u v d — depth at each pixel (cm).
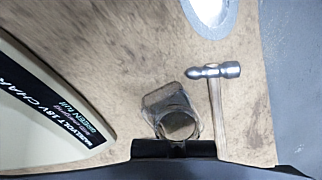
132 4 28.3
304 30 123.1
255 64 38.2
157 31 29.9
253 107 44.0
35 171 36.1
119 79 31.4
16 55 26.5
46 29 28.1
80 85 30.7
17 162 29.3
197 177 7.7
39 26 28.0
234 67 34.3
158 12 29.2
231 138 46.9
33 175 6.1
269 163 58.1
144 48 30.3
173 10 29.5
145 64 31.4
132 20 28.8
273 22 113.2
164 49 31.2
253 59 37.5
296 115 162.9
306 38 126.4
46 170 36.4
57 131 28.2
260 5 106.8
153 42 30.3
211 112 40.7
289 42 123.2
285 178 9.3
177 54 32.1
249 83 40.2
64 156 29.8
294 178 9.5
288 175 9.3
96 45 29.1
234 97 40.7
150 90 33.7
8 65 26.2
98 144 31.7
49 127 27.8
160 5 29.0
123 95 32.7
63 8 27.7
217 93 36.7
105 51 29.5
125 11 28.4
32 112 27.0
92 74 30.4
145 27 29.4
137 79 32.1
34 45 28.6
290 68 134.2
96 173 6.4
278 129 164.5
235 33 33.7
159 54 31.3
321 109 170.2
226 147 45.4
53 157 29.6
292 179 9.5
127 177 6.7
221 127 41.5
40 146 28.6
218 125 40.9
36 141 28.2
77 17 28.0
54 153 29.3
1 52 26.1
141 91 33.3
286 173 9.2
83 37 28.6
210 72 33.6
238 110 43.0
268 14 110.2
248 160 53.8
